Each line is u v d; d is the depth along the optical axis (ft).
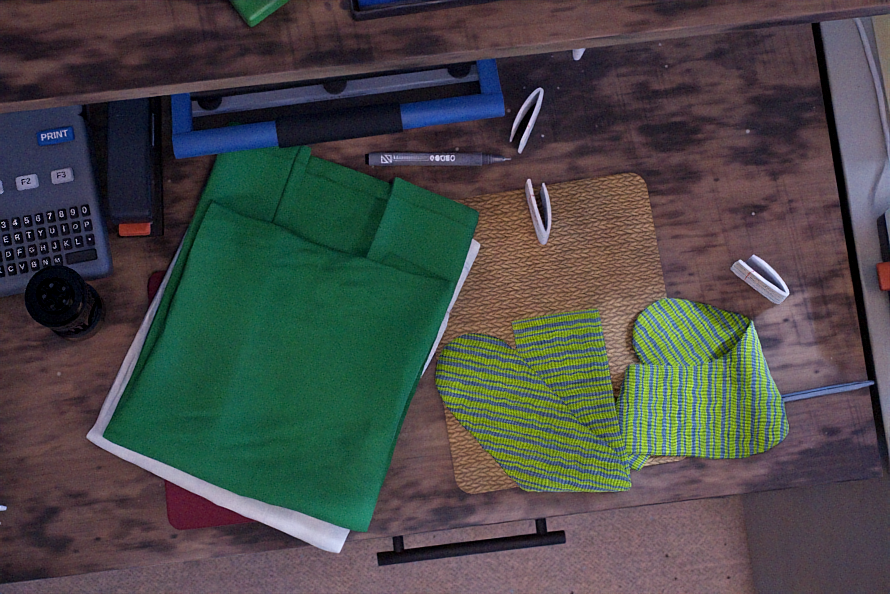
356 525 4.648
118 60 3.395
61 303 4.513
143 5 3.414
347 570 7.118
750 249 4.887
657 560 7.140
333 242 4.854
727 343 4.830
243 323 4.746
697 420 4.782
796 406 4.814
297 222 4.862
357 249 4.850
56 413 4.785
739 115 4.952
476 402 4.783
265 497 4.658
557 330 4.813
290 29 3.410
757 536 6.928
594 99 4.955
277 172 4.872
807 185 4.920
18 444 4.770
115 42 3.401
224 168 4.832
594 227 4.881
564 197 4.895
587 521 7.163
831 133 5.097
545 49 3.450
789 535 6.320
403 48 3.406
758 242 4.891
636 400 4.764
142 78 3.389
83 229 4.762
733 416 4.772
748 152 4.934
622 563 7.136
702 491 4.771
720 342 4.830
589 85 4.962
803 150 4.937
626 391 4.762
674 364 4.805
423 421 4.794
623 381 4.777
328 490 4.657
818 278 4.875
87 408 4.789
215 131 4.660
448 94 4.923
